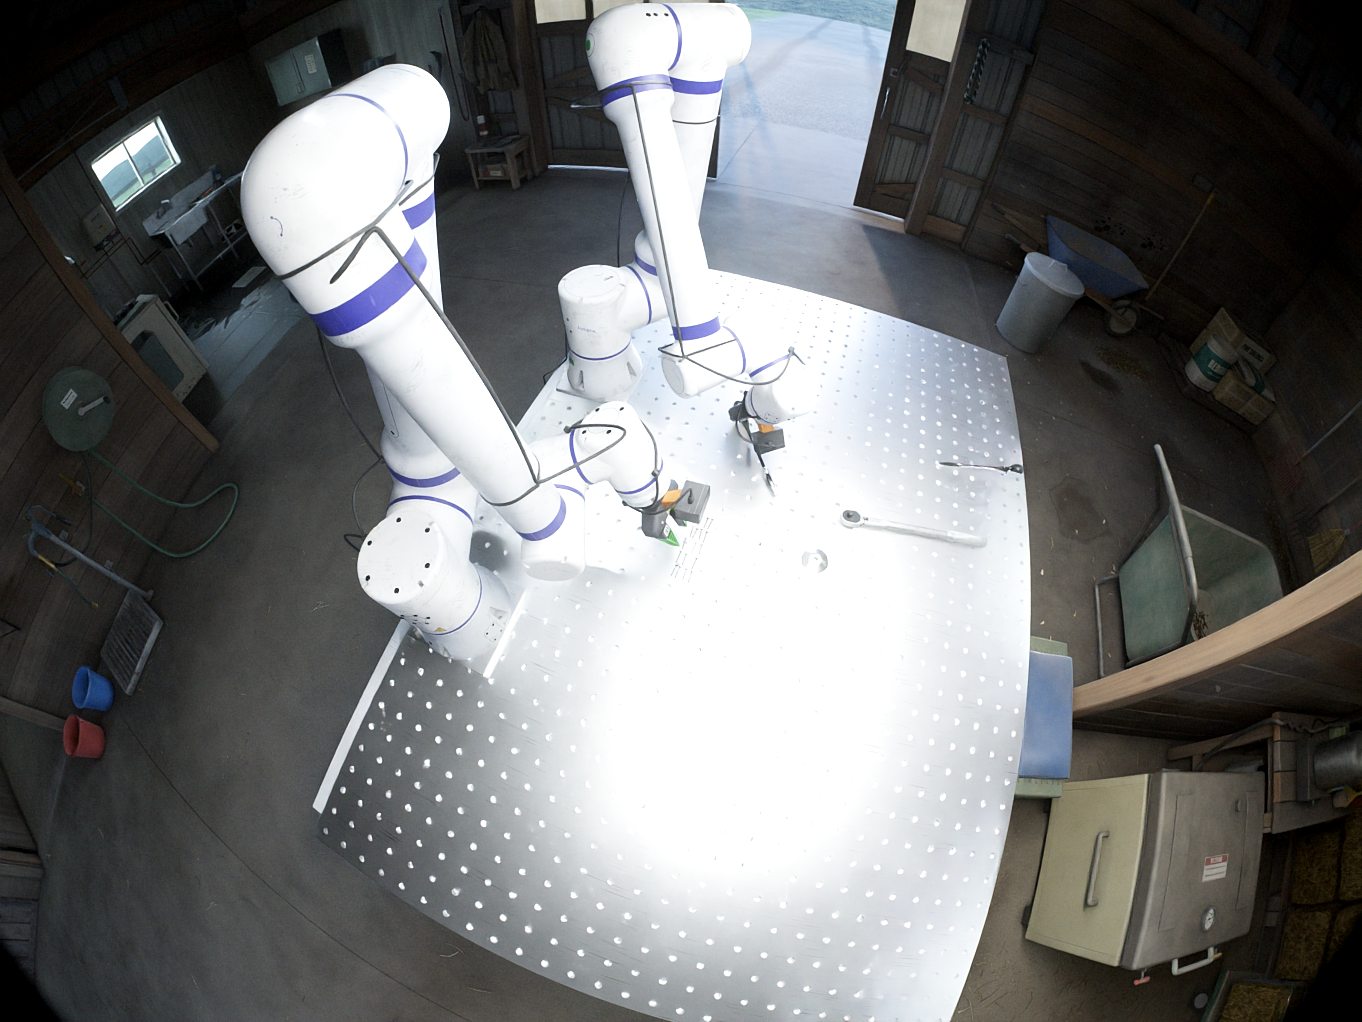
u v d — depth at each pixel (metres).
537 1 2.738
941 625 0.890
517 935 0.582
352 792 0.694
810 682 0.840
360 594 1.835
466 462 0.494
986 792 0.699
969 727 0.773
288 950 0.960
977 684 0.818
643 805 0.734
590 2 2.711
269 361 2.703
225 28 2.316
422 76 0.319
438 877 0.628
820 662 0.860
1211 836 0.641
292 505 2.072
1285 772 0.633
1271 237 1.644
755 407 0.941
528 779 0.742
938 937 0.554
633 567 0.967
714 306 0.774
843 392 1.230
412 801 0.701
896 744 0.768
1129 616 1.460
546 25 2.914
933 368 1.297
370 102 0.253
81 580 1.360
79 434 1.174
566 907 0.619
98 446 1.418
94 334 1.247
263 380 2.605
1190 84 1.316
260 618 1.737
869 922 0.590
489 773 0.743
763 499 1.053
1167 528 1.307
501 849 0.669
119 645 1.535
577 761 0.763
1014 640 0.861
